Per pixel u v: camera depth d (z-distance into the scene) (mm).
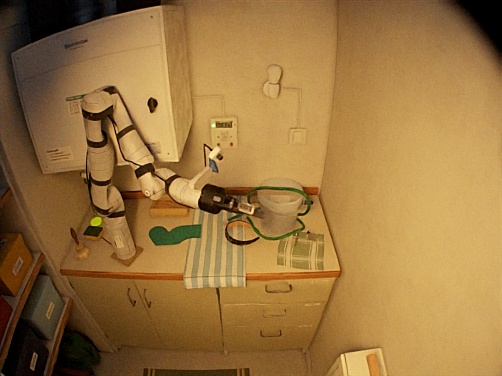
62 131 916
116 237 1163
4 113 771
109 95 754
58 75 769
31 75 749
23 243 1044
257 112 1281
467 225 419
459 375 380
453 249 467
